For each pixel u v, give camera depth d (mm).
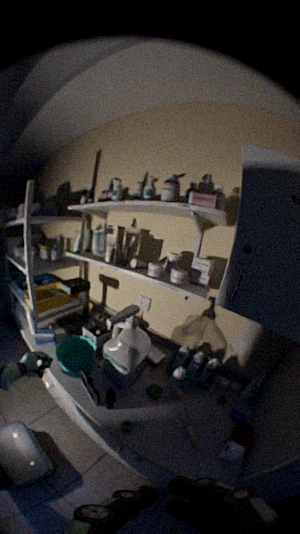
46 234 1475
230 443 316
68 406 812
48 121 471
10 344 1726
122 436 418
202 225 579
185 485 53
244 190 266
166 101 318
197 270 576
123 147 644
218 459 296
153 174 628
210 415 493
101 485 569
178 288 532
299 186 137
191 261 669
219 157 399
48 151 962
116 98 331
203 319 725
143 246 818
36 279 1435
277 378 426
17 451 519
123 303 1041
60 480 533
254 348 570
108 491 525
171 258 637
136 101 354
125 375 573
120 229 875
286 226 222
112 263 739
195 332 772
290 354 401
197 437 406
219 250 580
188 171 520
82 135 762
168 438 414
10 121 366
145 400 575
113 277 1028
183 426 459
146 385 649
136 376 633
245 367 619
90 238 947
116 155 695
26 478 361
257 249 305
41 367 576
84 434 980
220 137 335
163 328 898
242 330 599
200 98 215
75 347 753
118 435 421
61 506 308
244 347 607
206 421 469
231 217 494
